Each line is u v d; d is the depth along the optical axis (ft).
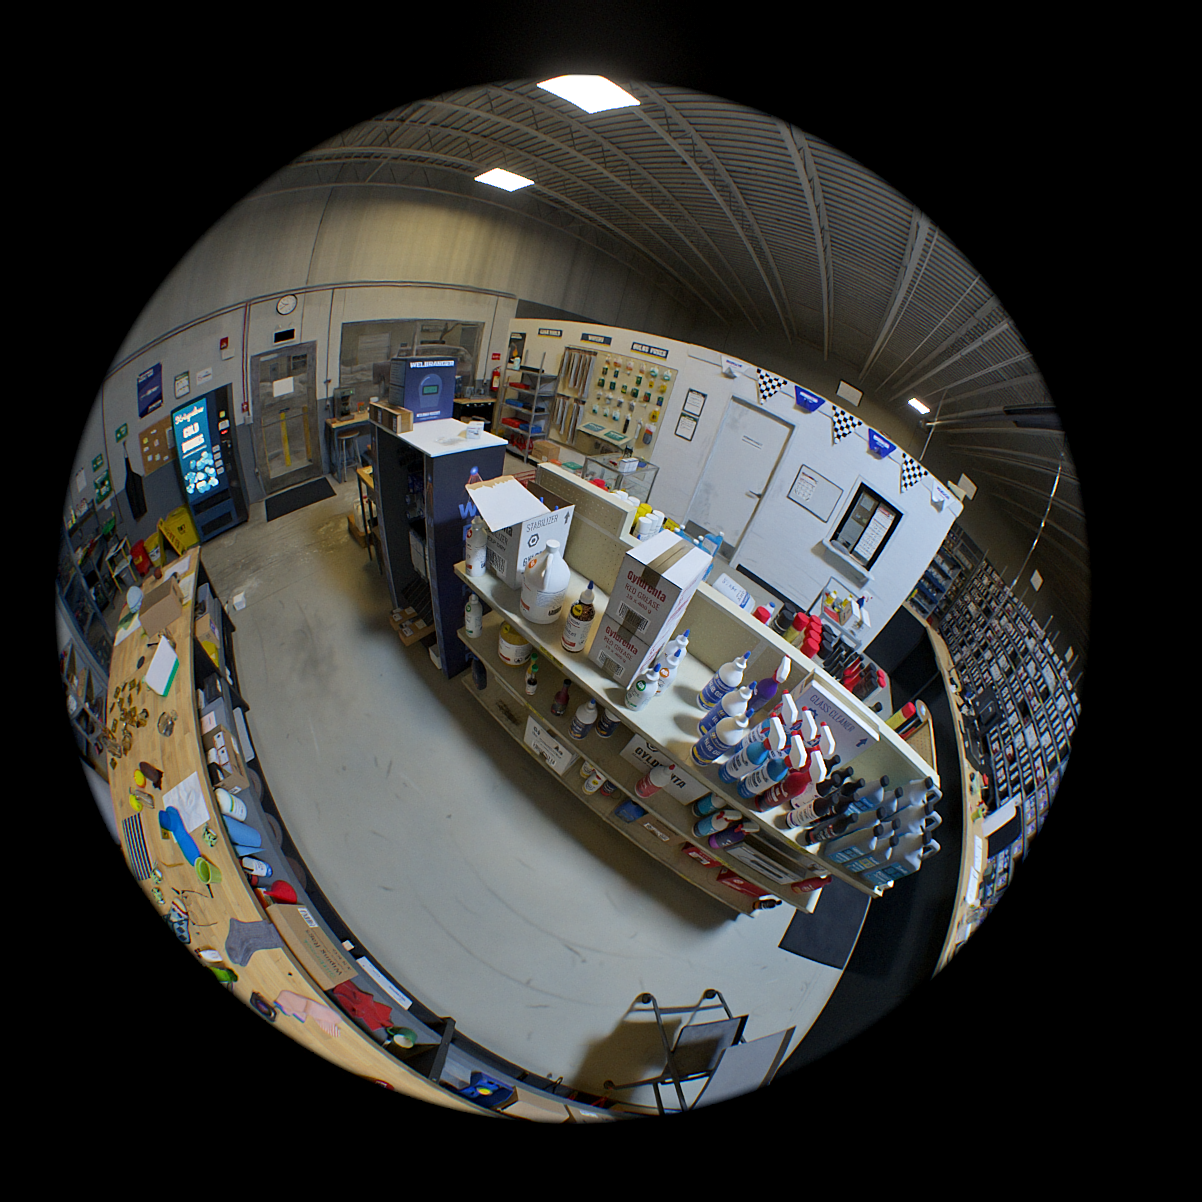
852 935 2.504
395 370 3.962
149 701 1.566
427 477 3.846
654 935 3.448
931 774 1.960
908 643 9.063
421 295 9.937
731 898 3.621
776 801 2.339
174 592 2.650
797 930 3.120
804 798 2.414
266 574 7.240
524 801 5.144
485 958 2.784
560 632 3.866
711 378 10.146
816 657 3.636
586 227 11.668
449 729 5.846
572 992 2.479
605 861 4.522
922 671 7.462
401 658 6.728
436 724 5.846
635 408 12.783
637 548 2.840
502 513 3.469
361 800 4.268
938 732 4.944
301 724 4.815
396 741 5.335
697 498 13.143
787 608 3.950
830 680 2.785
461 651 6.455
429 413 4.564
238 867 1.196
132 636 1.825
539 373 13.463
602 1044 1.522
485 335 14.166
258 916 0.888
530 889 3.934
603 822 5.094
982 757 2.885
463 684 6.676
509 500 3.624
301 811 3.608
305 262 4.535
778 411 9.108
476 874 3.939
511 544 3.858
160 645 1.883
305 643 6.173
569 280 14.600
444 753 5.455
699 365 10.162
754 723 3.374
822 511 9.533
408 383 3.929
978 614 9.400
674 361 10.702
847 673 3.749
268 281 3.878
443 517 4.268
